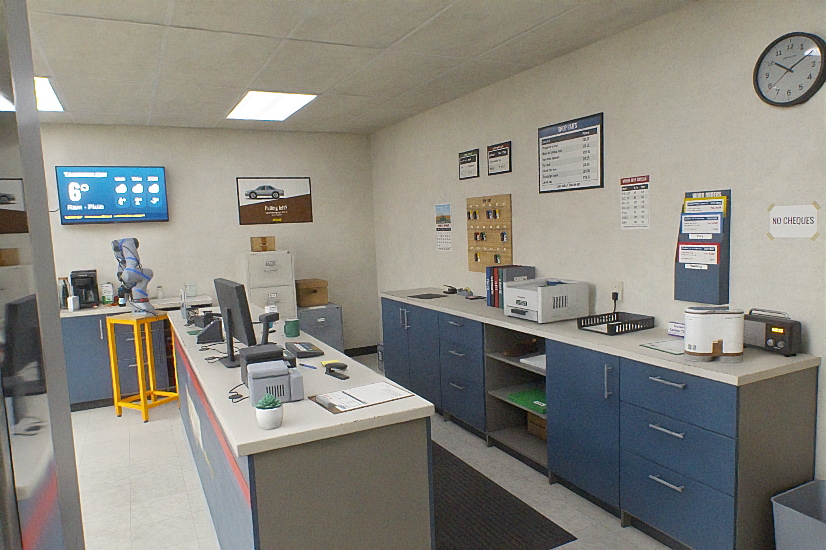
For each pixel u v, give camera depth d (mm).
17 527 314
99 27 2874
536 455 3503
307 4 2683
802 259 2497
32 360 384
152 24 2852
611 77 3366
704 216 2850
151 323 5244
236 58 3492
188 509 3221
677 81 2975
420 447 1925
